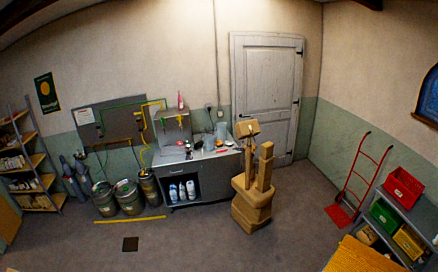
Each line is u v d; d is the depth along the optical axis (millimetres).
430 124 936
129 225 2076
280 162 3062
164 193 2176
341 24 1855
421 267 642
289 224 2047
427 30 739
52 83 1646
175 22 1819
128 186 2286
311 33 2234
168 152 2046
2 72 1210
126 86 1993
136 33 1757
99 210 2084
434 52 746
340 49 2019
